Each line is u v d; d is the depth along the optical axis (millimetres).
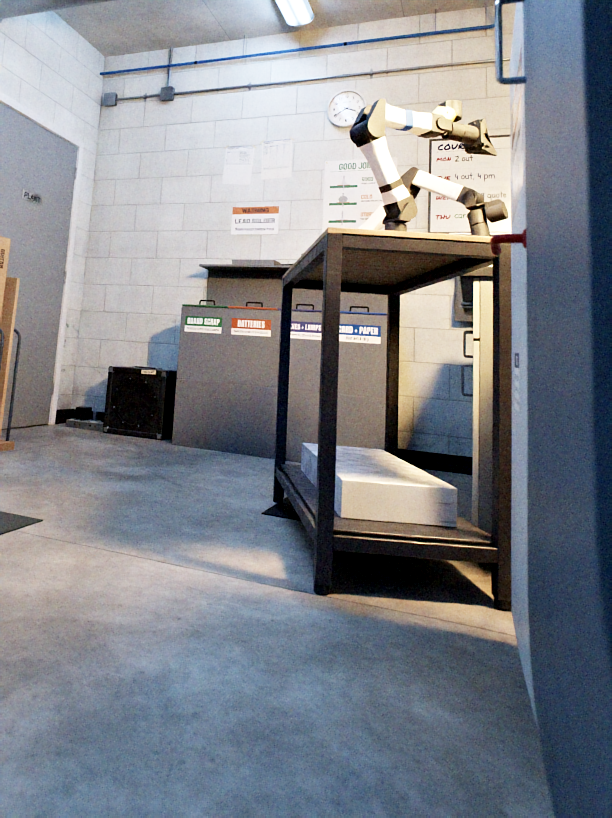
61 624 1337
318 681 1171
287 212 4545
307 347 3886
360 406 3712
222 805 838
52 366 4733
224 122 4864
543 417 716
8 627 1302
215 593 1583
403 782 921
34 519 2120
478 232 2250
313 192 4498
